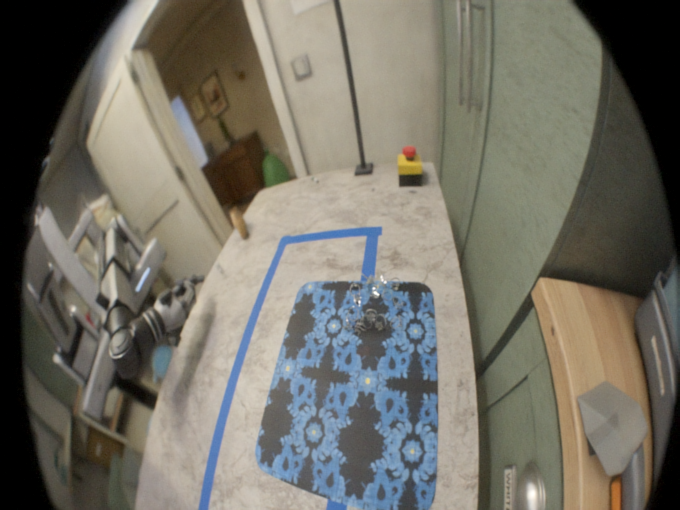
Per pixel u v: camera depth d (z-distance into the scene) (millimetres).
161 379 1524
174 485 245
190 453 273
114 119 407
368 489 211
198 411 312
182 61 1213
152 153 760
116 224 335
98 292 182
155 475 257
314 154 952
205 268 1624
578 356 132
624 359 92
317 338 326
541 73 100
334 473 227
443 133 678
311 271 408
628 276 108
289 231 506
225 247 577
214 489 238
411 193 470
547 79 94
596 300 145
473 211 474
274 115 2099
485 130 315
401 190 485
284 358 322
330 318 339
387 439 234
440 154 764
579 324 146
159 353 1363
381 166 579
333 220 479
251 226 589
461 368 253
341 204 509
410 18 413
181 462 266
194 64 1326
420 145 822
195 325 432
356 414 257
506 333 323
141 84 416
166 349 1447
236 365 341
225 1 794
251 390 310
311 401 279
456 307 297
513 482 222
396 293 333
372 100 714
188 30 862
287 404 284
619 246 99
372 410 255
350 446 240
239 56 1436
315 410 271
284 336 344
